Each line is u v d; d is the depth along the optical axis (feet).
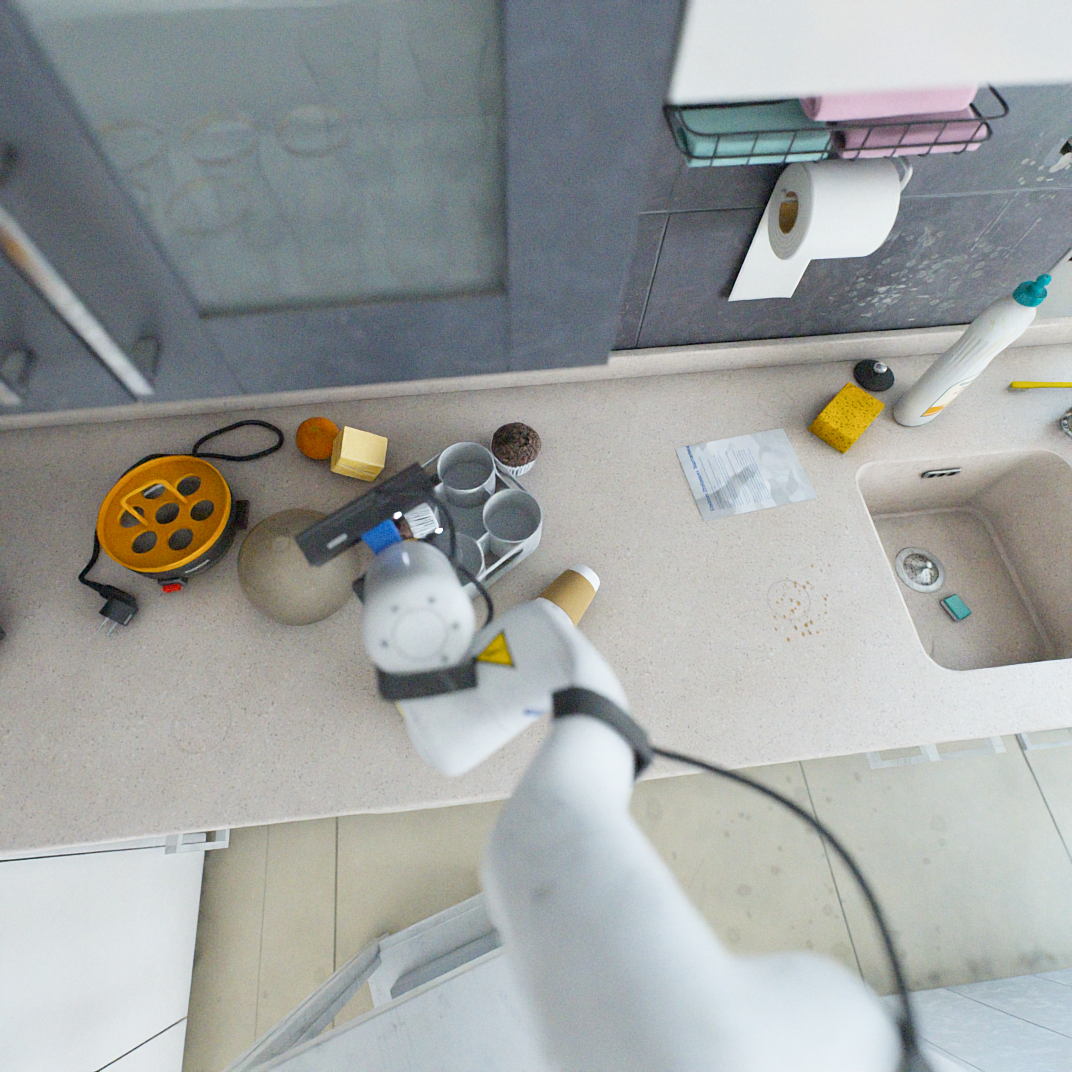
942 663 3.099
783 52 0.932
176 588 2.557
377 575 1.427
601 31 0.880
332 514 1.676
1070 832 4.903
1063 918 4.640
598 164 1.065
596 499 2.869
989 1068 3.048
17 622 2.582
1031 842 4.869
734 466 2.954
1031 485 3.180
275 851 4.796
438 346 1.433
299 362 1.428
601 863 0.858
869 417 2.953
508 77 0.922
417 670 1.289
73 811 2.263
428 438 3.012
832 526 2.818
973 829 4.907
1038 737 5.226
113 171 1.008
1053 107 2.157
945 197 2.452
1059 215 2.599
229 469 2.925
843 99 1.794
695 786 5.035
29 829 2.236
